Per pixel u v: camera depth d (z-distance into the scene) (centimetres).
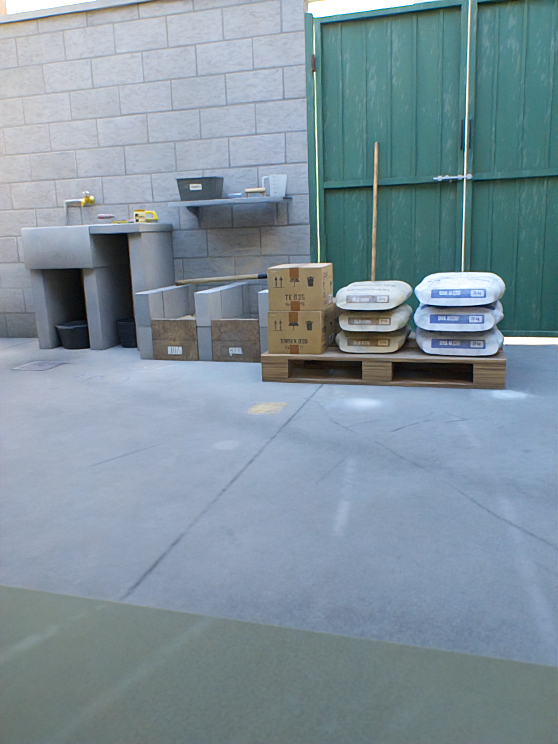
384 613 128.6
